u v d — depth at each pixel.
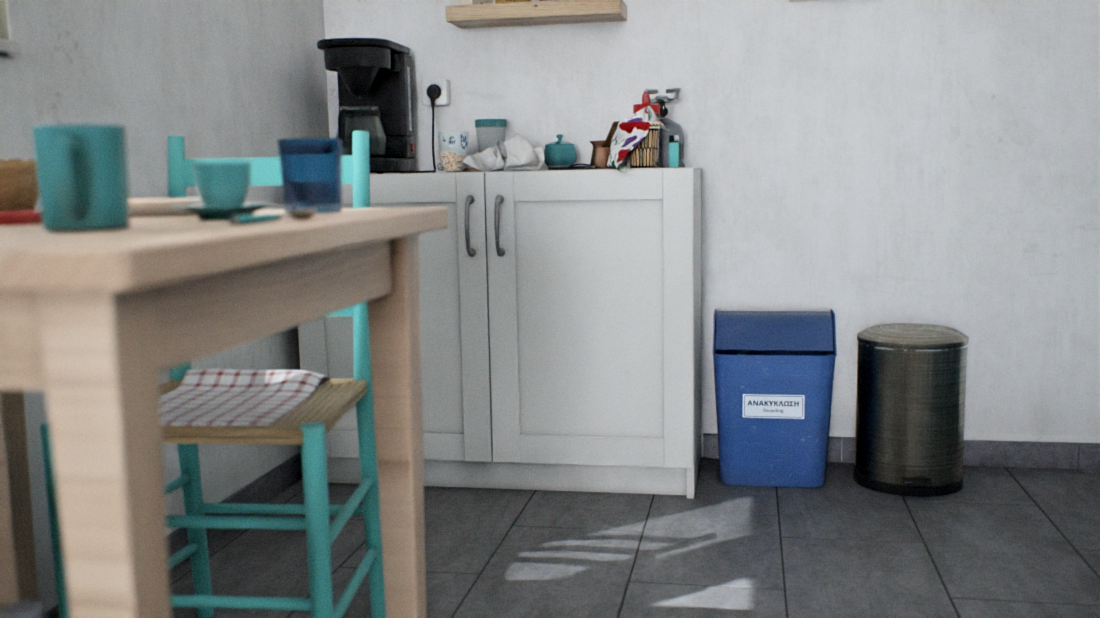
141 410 0.801
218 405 1.645
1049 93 2.709
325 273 1.195
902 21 2.747
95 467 0.782
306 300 1.145
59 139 0.941
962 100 2.749
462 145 2.684
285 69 2.772
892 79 2.772
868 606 1.970
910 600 1.993
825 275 2.874
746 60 2.830
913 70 2.760
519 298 2.628
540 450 2.666
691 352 2.563
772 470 2.706
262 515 2.569
